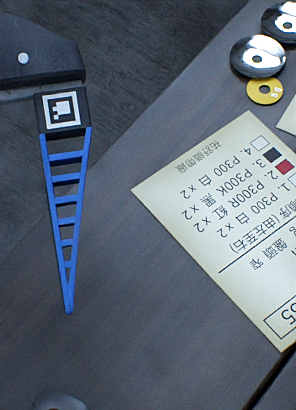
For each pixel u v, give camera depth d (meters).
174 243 0.610
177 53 1.734
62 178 0.500
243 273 0.596
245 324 0.579
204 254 0.604
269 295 0.588
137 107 1.671
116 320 0.582
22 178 1.598
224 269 0.598
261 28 0.703
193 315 0.583
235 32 0.702
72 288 0.500
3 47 0.494
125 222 0.618
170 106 0.667
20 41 0.495
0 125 1.656
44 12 1.793
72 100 0.502
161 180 0.634
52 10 1.795
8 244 1.532
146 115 0.664
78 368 0.566
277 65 0.681
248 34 0.701
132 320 0.582
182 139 0.652
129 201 0.627
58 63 0.496
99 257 0.605
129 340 0.575
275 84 0.674
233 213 0.619
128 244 0.610
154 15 1.783
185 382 0.560
